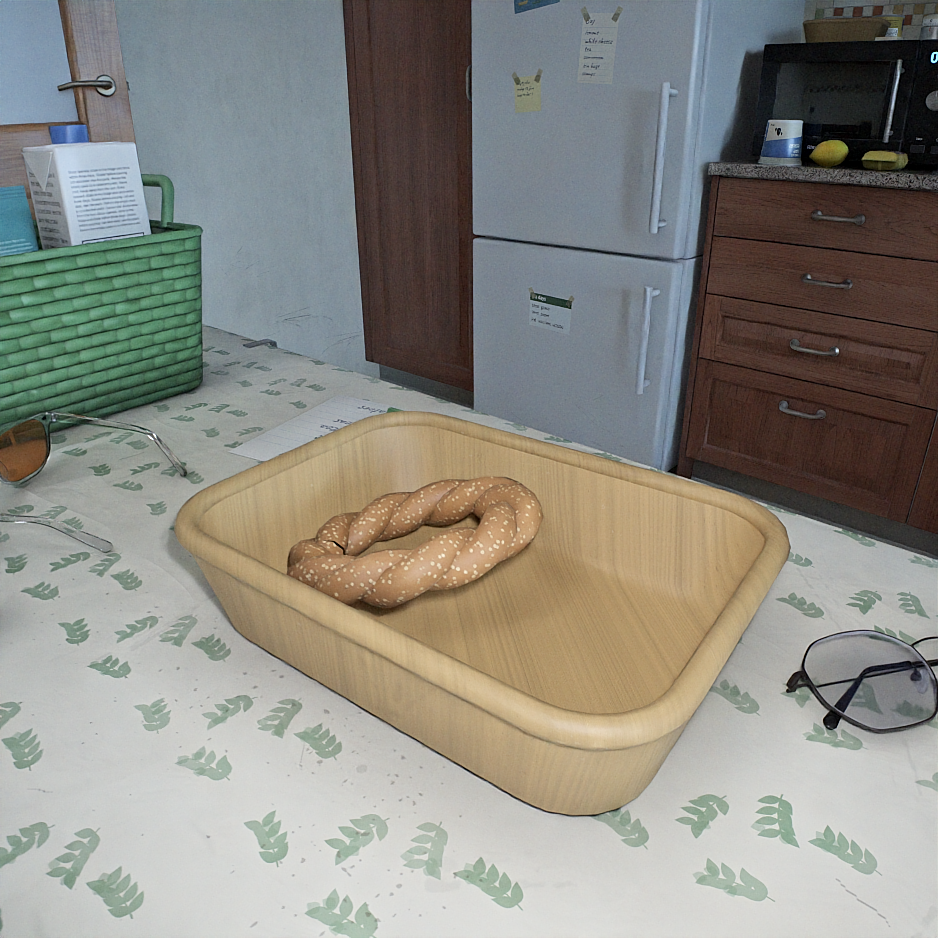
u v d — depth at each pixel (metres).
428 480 0.455
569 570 0.394
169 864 0.242
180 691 0.320
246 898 0.232
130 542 0.436
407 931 0.222
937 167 1.591
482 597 0.372
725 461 1.997
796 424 1.825
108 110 1.786
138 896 0.231
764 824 0.255
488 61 1.975
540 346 2.190
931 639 0.346
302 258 2.582
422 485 0.456
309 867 0.242
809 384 1.768
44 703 0.312
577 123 1.858
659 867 0.241
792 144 1.648
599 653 0.332
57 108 1.728
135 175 0.608
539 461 0.406
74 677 0.327
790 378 1.796
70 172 0.567
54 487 0.504
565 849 0.248
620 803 0.254
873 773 0.274
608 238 1.912
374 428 0.441
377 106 2.444
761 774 0.276
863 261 1.591
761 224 1.718
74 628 0.360
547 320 2.139
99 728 0.299
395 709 0.283
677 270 1.823
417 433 0.451
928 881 0.232
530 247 2.095
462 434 0.434
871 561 0.410
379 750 0.290
